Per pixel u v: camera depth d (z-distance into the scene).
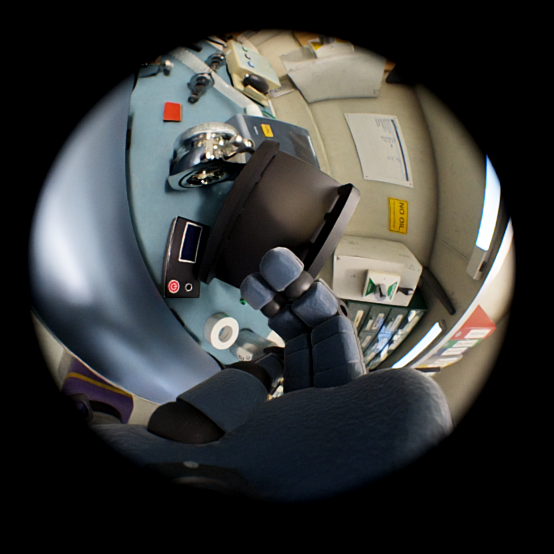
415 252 0.285
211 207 0.153
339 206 0.088
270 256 0.058
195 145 0.059
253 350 0.186
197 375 0.061
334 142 0.261
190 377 0.054
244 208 0.110
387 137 0.127
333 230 0.088
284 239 0.121
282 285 0.058
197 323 0.153
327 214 0.106
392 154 0.161
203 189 0.134
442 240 0.147
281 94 0.128
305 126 0.208
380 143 0.162
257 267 0.132
